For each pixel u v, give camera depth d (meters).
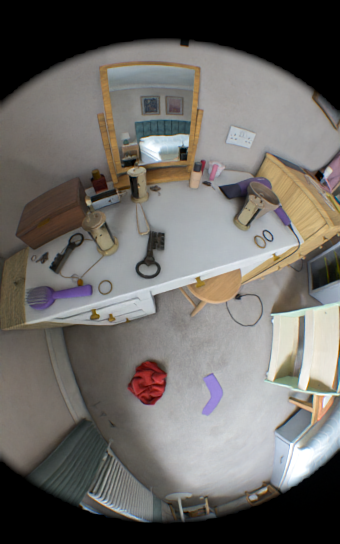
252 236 0.365
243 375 0.870
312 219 0.344
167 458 0.577
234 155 0.433
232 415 0.747
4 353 0.336
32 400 0.351
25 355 0.477
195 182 0.395
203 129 0.309
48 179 0.312
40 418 0.314
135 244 0.336
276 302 1.074
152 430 0.703
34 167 0.238
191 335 0.974
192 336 0.972
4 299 0.406
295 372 0.842
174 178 0.416
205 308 1.041
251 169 0.517
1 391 0.202
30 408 0.302
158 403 0.795
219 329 0.992
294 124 0.179
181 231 0.354
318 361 0.477
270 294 1.097
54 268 0.294
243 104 0.178
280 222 0.403
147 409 0.773
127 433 0.676
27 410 0.276
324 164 0.348
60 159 0.271
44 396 0.450
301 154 0.350
